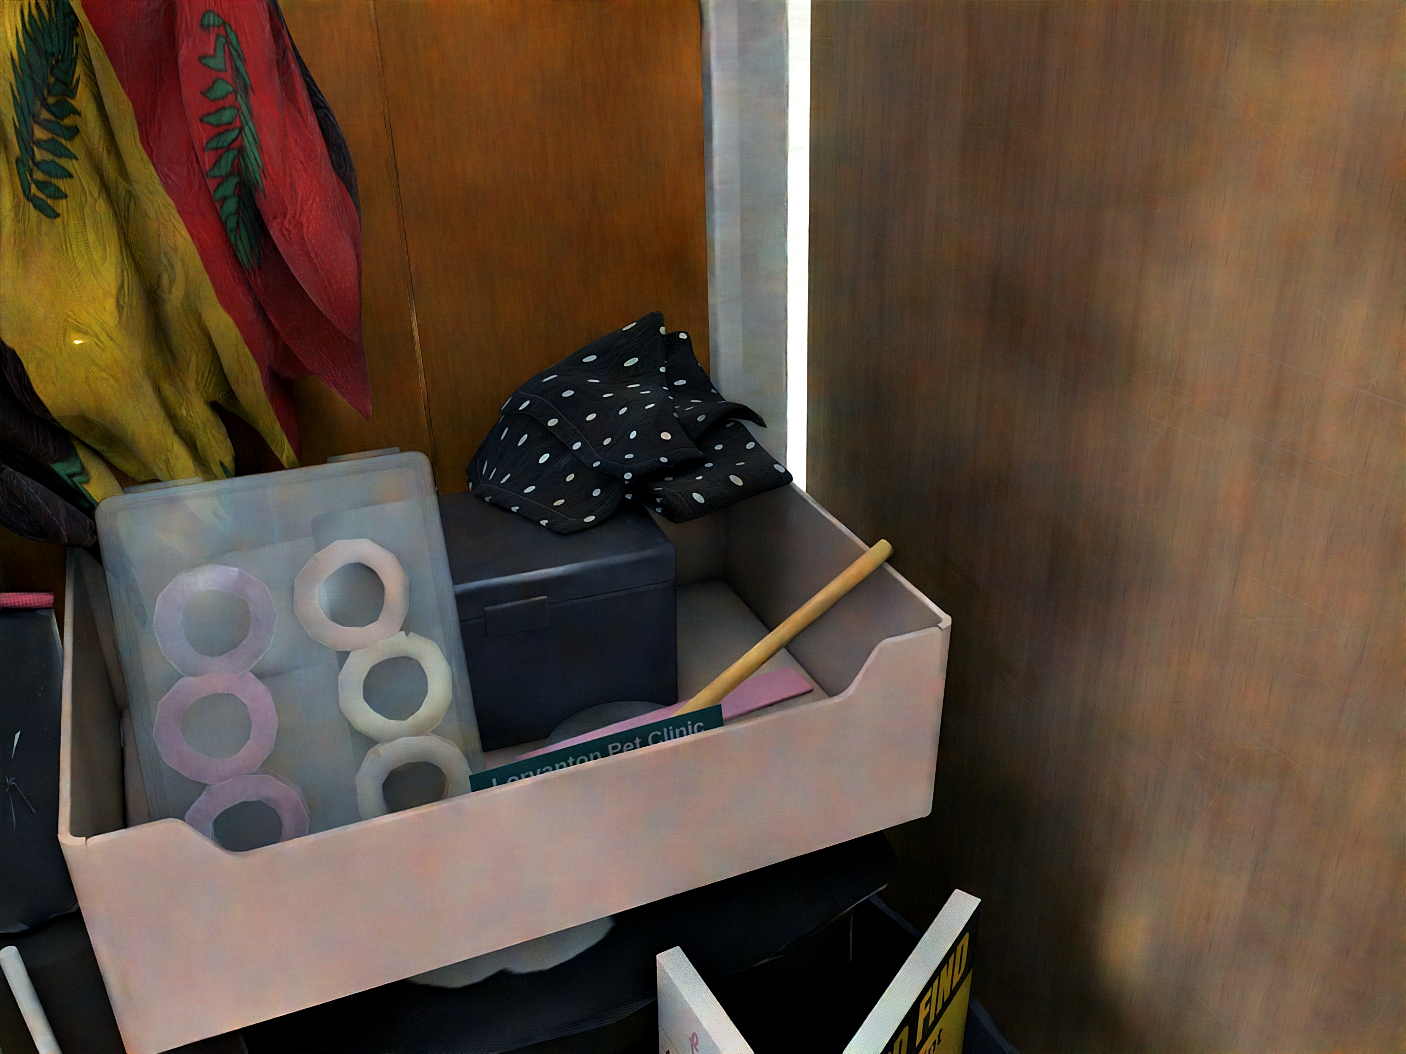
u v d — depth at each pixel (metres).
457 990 0.418
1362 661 0.402
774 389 0.692
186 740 0.495
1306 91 0.372
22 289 0.412
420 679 0.534
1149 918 0.531
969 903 0.472
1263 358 0.410
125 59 0.407
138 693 0.516
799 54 2.022
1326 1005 0.449
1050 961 0.608
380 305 0.583
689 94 0.608
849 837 0.450
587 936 0.435
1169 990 0.530
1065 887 0.583
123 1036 0.363
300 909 0.366
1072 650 0.538
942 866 0.684
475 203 0.583
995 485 0.561
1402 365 0.365
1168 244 0.436
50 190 0.424
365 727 0.428
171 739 0.408
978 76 0.507
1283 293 0.397
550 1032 0.465
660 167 0.617
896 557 0.654
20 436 0.436
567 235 0.610
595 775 0.390
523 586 0.570
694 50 0.600
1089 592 0.519
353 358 0.494
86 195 0.437
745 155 0.621
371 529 0.528
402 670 0.540
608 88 0.589
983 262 0.532
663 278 0.643
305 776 0.476
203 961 0.360
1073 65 0.457
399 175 0.563
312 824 0.452
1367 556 0.391
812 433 0.706
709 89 0.603
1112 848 0.544
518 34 0.560
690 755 0.402
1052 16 0.461
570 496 0.507
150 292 0.470
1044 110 0.477
